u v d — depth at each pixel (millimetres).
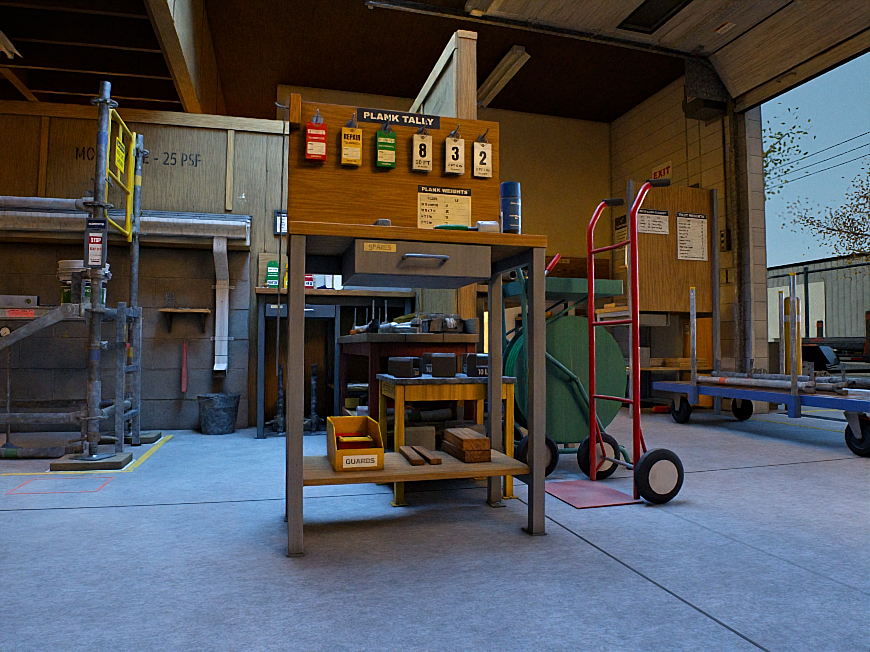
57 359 3634
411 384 2060
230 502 2050
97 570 1390
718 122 5200
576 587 1331
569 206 6787
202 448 3130
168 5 3073
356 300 3698
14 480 2290
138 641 1054
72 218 3363
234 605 1223
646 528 1770
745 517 1866
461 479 2452
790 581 1335
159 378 3794
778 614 1167
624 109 6551
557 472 2589
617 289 2577
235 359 3926
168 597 1252
